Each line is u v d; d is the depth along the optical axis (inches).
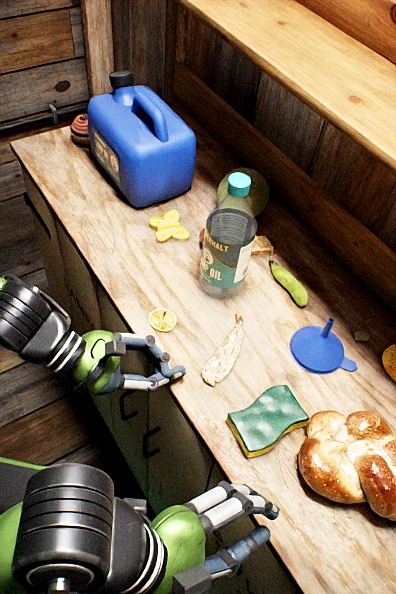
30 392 68.16
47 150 44.06
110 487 16.19
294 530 26.29
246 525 29.41
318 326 33.87
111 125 37.76
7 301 25.50
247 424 28.62
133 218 39.69
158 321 33.64
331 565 25.41
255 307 35.19
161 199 40.44
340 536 26.30
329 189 43.01
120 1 61.61
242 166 44.91
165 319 33.80
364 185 34.77
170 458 39.63
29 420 65.72
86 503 15.00
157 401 36.16
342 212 36.76
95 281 38.30
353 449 27.11
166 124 36.60
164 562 17.26
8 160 73.39
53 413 66.58
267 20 31.09
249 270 37.29
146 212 40.23
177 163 38.33
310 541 26.03
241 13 31.41
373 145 23.89
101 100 39.33
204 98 46.07
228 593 40.49
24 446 63.54
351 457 26.99
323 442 27.48
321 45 29.60
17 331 25.41
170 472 41.63
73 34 65.91
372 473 25.59
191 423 29.73
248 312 34.87
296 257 38.50
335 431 28.25
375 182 34.95
